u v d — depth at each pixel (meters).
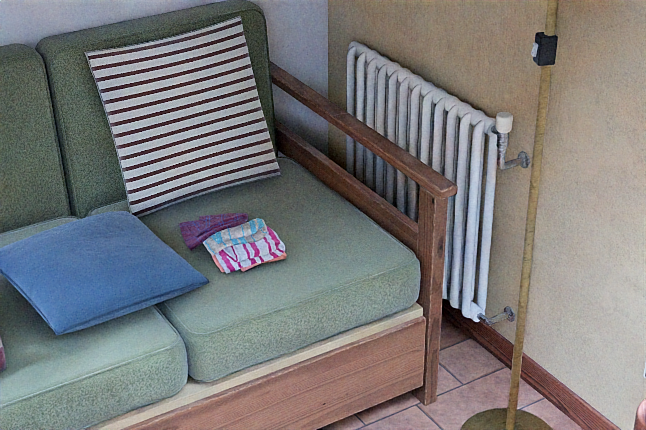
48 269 2.391
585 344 2.681
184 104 2.758
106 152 2.859
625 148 2.387
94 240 2.487
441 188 2.520
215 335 2.387
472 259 2.824
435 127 2.785
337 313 2.541
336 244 2.671
